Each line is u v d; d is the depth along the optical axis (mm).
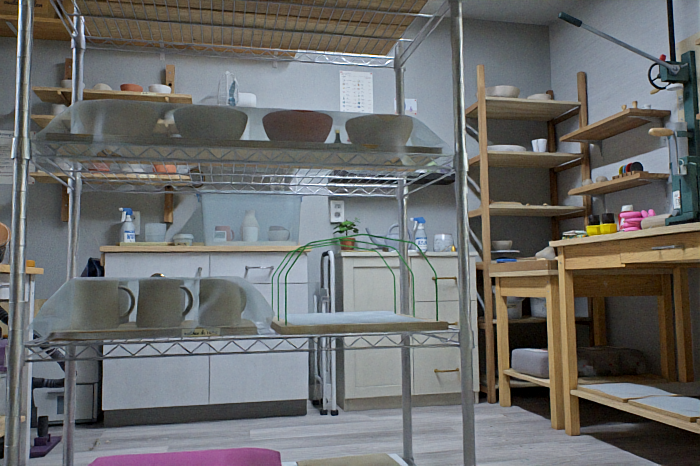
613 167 3420
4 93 3314
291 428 2842
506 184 3926
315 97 3696
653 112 2961
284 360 3066
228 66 3596
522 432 2705
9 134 3301
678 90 2915
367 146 1275
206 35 1580
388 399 3255
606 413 3064
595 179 3583
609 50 3459
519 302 3549
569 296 2677
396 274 3300
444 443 2540
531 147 3989
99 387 3043
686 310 2802
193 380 2962
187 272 2999
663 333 2913
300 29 1551
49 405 2938
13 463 1063
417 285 3312
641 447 2437
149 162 1345
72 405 1482
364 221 3697
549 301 2797
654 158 3099
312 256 3608
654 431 2689
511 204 3537
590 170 3631
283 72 3666
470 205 3859
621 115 2991
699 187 2019
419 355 3281
